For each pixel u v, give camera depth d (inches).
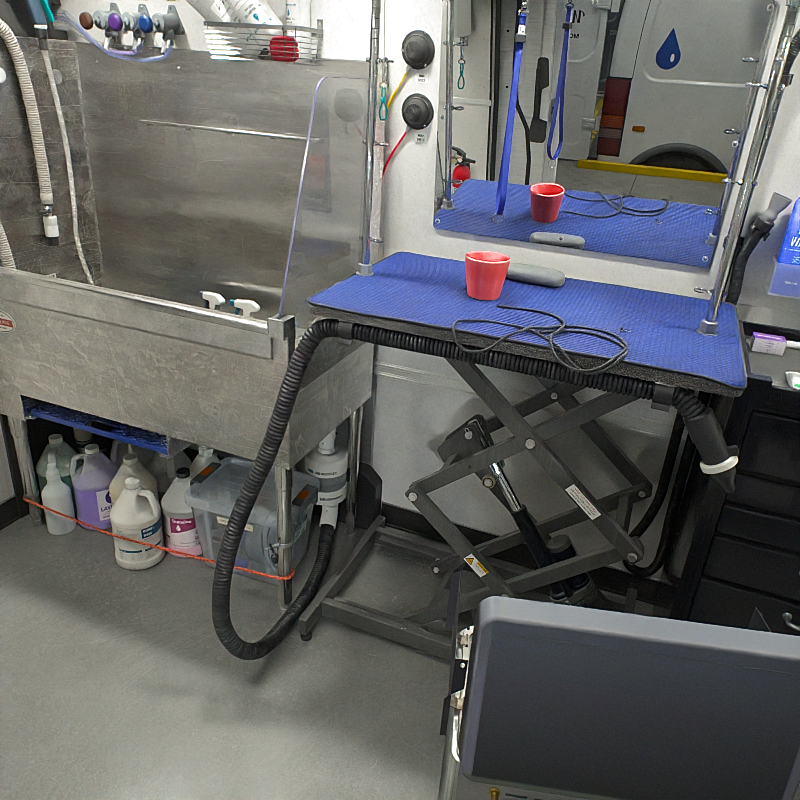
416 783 62.83
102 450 101.16
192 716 67.71
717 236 68.03
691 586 63.70
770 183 64.12
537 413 83.22
